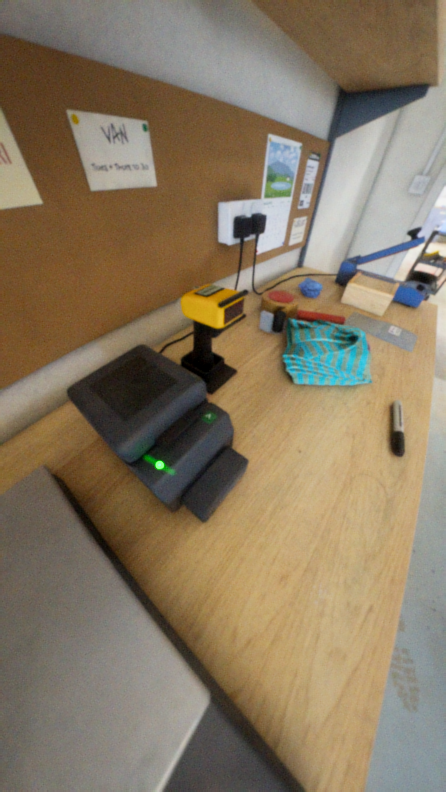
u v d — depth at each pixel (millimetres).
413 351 542
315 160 627
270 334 574
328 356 432
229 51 307
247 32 310
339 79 487
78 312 337
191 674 146
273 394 430
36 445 346
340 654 192
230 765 127
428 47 344
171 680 143
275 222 635
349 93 558
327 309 686
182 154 329
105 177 268
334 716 166
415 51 358
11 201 214
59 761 117
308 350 446
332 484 310
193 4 245
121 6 204
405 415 397
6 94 175
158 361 288
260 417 393
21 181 212
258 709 169
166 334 550
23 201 221
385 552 250
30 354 309
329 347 439
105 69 213
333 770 147
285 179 564
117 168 273
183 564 245
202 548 256
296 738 158
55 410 397
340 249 1422
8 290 252
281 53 373
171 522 276
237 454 295
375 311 673
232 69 325
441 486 1152
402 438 344
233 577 237
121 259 348
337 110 589
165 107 275
